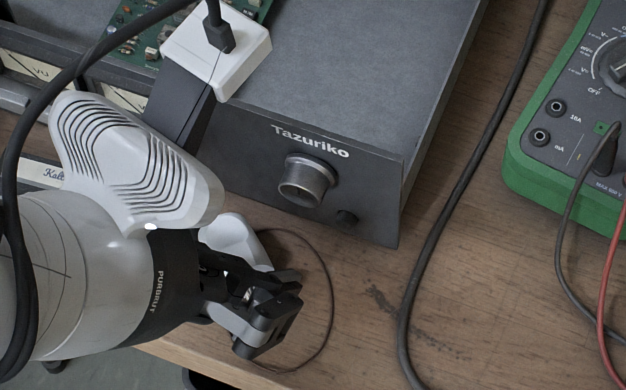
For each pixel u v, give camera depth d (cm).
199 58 55.4
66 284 50.5
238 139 68.6
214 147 70.8
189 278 59.3
